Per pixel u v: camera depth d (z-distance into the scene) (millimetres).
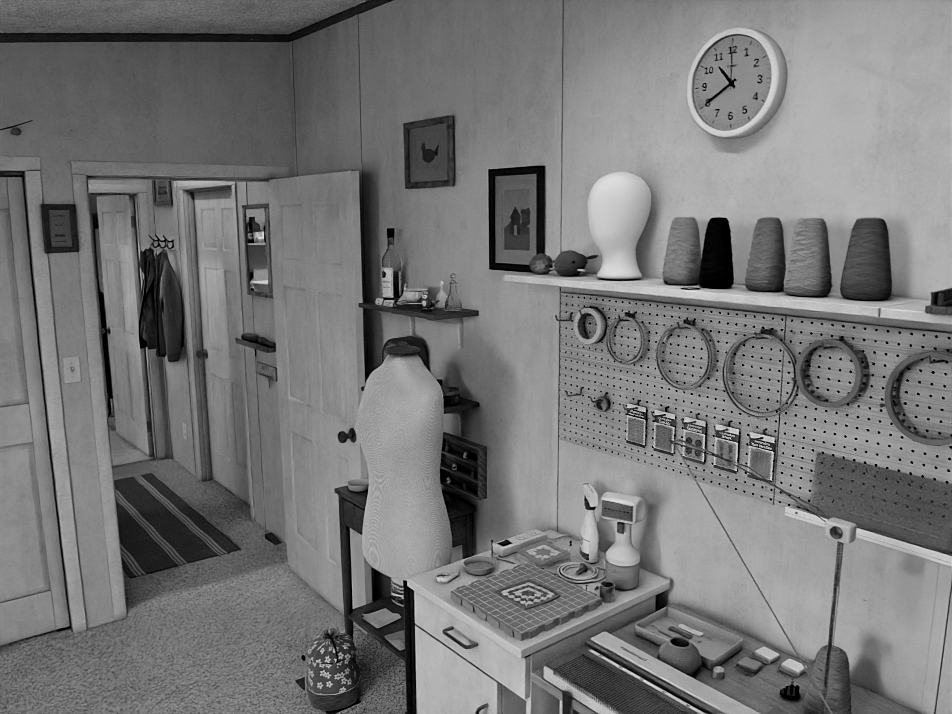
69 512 3403
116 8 2829
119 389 6480
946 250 1595
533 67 2480
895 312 1462
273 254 3833
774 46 1810
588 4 2272
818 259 1653
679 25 2038
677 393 2157
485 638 2039
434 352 3089
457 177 2849
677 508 2228
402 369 2413
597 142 2308
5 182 3125
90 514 3470
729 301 1745
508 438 2789
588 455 2485
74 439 3388
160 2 2817
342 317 3320
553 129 2443
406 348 2441
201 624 3576
